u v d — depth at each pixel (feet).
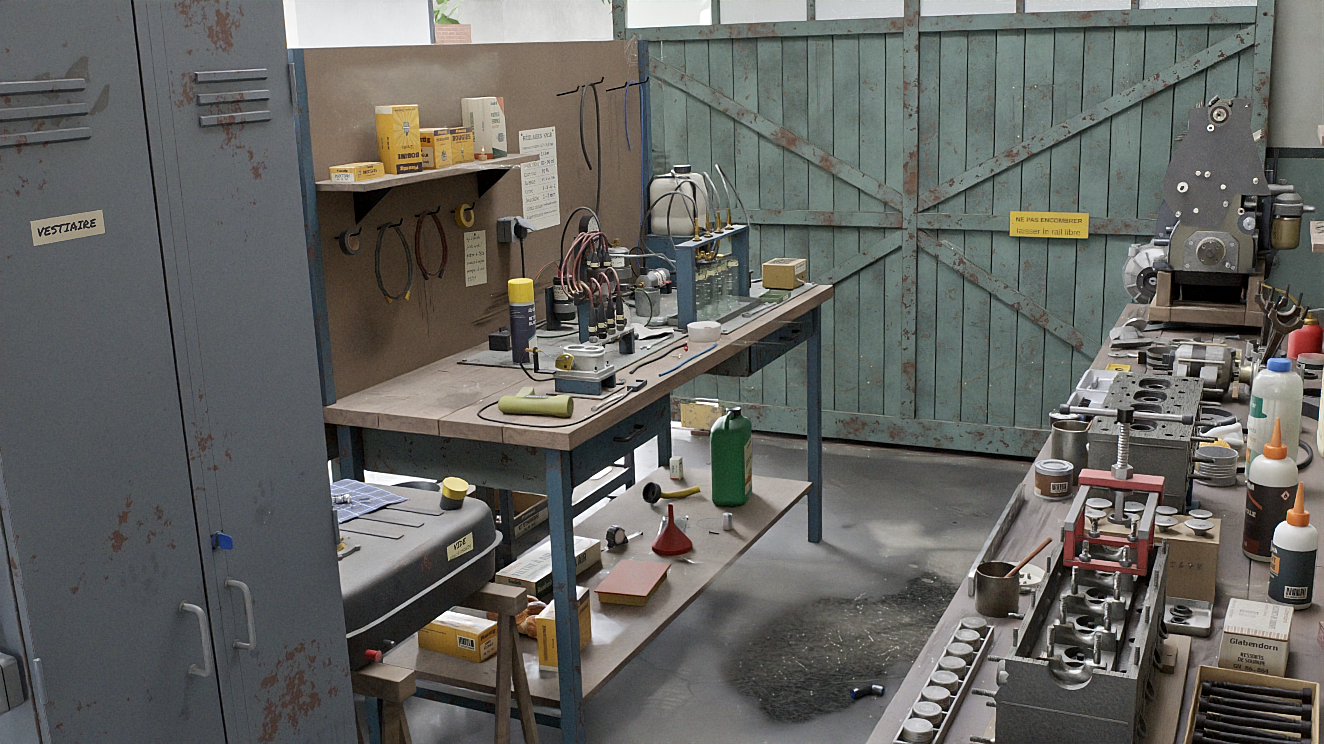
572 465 9.420
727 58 17.758
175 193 5.720
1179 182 11.326
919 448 18.074
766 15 17.411
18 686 5.234
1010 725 4.594
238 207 6.081
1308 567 5.931
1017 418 17.199
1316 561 5.994
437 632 10.704
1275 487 6.432
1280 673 5.318
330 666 6.949
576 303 11.085
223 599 6.179
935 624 12.604
